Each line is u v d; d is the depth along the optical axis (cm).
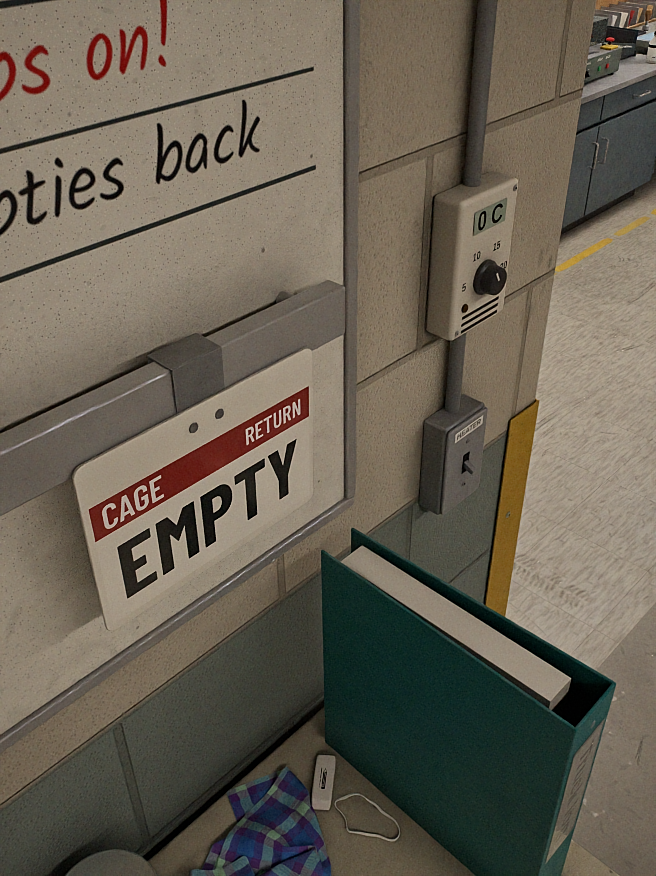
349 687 86.4
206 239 57.7
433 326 84.2
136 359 57.5
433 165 75.8
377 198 72.1
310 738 96.7
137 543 57.3
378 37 64.5
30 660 61.7
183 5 49.4
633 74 432.7
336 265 68.6
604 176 449.6
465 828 81.4
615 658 230.1
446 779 80.1
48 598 60.5
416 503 99.2
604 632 237.4
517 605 245.8
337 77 60.4
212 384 56.5
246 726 91.7
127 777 79.7
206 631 79.4
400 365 85.0
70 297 51.8
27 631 60.4
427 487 97.0
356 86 61.5
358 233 72.1
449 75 72.4
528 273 96.4
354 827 88.2
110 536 55.2
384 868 84.7
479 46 71.8
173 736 82.5
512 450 111.6
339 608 81.1
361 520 91.7
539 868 75.0
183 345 55.7
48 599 60.6
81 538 60.5
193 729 84.5
